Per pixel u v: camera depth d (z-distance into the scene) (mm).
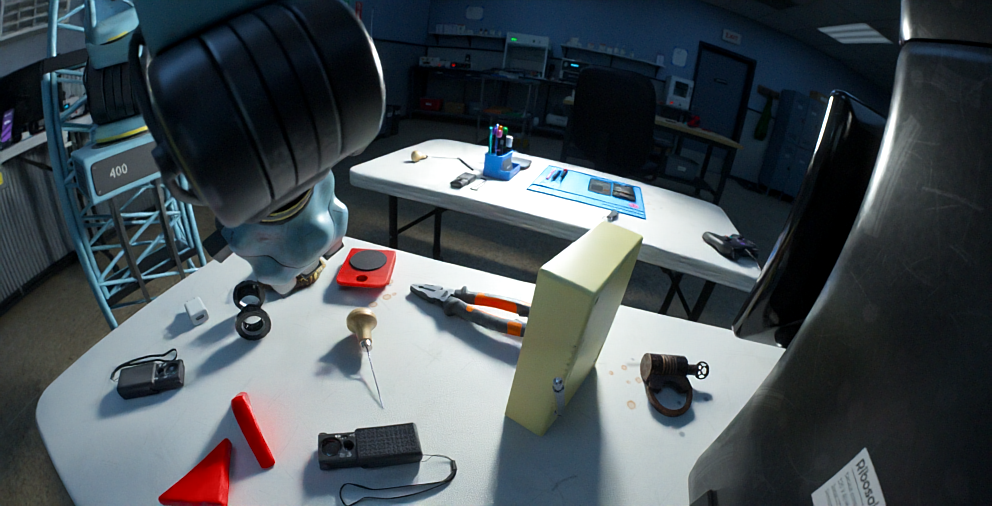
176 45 80
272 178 112
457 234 2082
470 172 1100
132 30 283
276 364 369
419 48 5234
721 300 1754
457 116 5302
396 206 1163
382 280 516
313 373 370
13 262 731
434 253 1607
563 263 277
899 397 77
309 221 229
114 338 317
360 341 404
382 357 411
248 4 95
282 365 369
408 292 532
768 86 4221
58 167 320
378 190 995
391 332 452
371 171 1021
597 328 314
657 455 318
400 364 406
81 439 178
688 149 5233
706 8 3996
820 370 145
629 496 277
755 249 778
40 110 659
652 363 401
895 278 99
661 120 2974
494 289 566
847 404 112
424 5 4914
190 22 80
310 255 238
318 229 236
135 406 251
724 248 780
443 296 510
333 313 466
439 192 927
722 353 470
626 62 4805
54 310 871
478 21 5062
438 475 288
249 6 95
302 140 111
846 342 128
